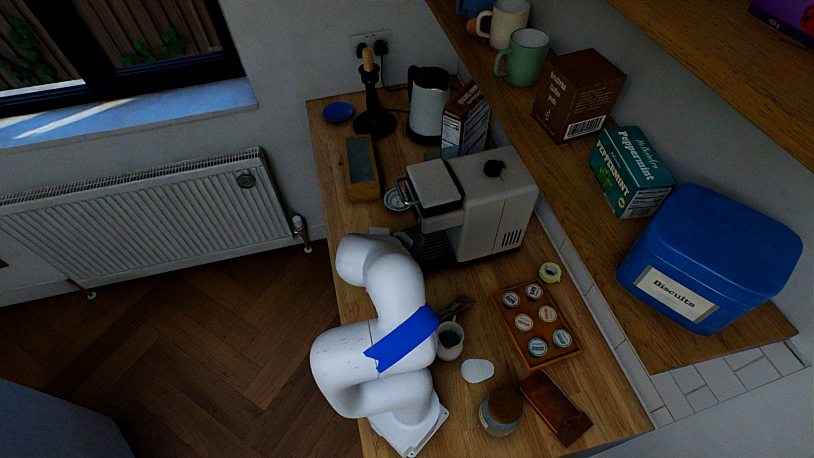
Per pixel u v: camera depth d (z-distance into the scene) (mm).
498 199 938
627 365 946
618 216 662
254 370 1920
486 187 947
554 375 963
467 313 1066
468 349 1009
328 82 1603
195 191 1746
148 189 1680
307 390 1856
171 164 1687
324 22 1417
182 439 1753
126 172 1667
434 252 1120
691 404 769
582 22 859
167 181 1669
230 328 2051
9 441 1142
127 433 1776
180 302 2150
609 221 665
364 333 533
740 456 695
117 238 1866
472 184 954
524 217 1029
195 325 2068
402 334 520
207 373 1920
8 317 2139
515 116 830
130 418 1813
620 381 948
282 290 2169
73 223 1728
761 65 347
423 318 527
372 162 1298
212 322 2075
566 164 745
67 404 1553
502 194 936
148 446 1742
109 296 2189
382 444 891
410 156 1421
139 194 1697
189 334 2040
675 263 498
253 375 1906
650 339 546
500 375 968
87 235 1799
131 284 2228
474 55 969
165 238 1929
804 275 532
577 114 723
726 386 681
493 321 1050
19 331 2088
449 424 909
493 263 1152
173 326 2070
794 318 557
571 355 977
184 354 1979
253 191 1827
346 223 1258
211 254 2098
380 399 683
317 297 2136
